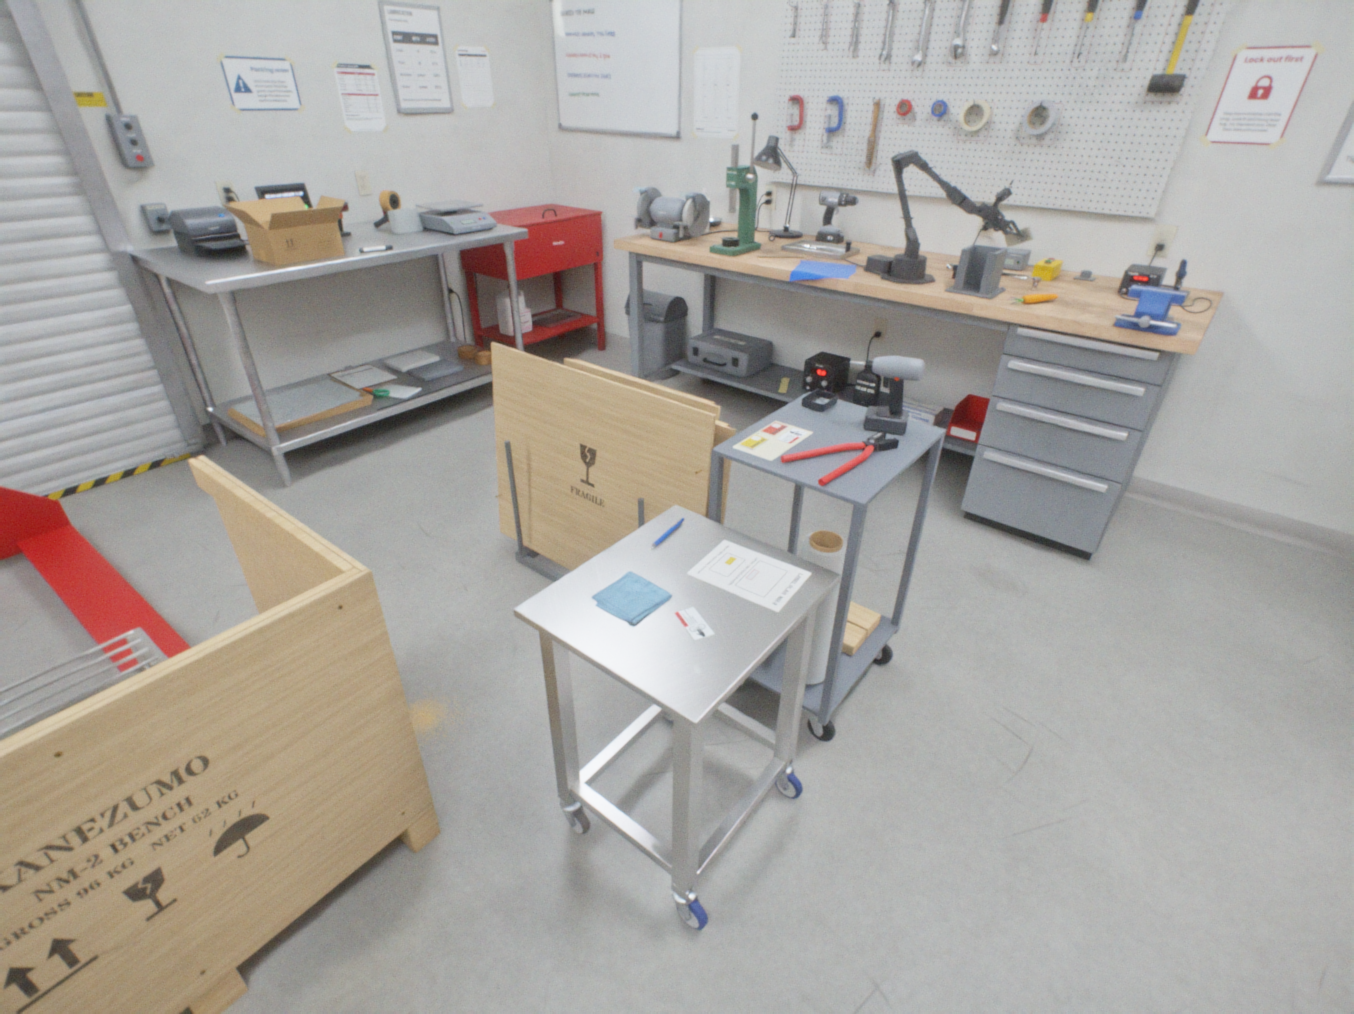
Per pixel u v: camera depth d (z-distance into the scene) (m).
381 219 3.467
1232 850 1.658
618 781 1.786
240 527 1.635
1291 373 2.585
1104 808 1.745
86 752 0.986
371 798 1.443
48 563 2.407
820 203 3.271
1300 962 1.451
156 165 2.891
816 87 3.195
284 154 3.238
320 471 3.170
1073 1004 1.374
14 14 2.402
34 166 2.584
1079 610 2.405
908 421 1.822
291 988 1.376
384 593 2.425
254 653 1.133
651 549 1.497
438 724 1.936
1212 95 2.421
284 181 3.274
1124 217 2.704
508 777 1.792
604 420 2.140
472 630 2.268
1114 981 1.411
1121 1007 1.372
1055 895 1.556
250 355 2.745
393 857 1.606
